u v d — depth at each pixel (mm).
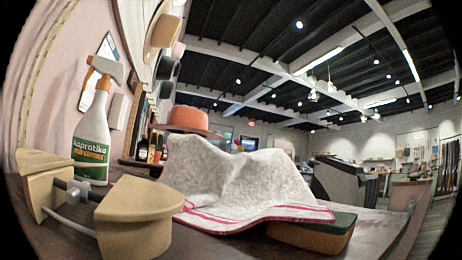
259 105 5772
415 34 937
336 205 322
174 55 1672
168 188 160
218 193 278
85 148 203
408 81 2162
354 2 1256
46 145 150
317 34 2273
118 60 441
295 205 184
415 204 541
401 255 387
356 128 6217
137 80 703
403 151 3698
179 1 923
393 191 835
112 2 248
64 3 76
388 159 4204
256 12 2102
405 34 1193
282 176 384
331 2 1522
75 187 92
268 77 4114
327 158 1780
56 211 72
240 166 338
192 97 6316
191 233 159
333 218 131
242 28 2514
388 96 3082
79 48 207
